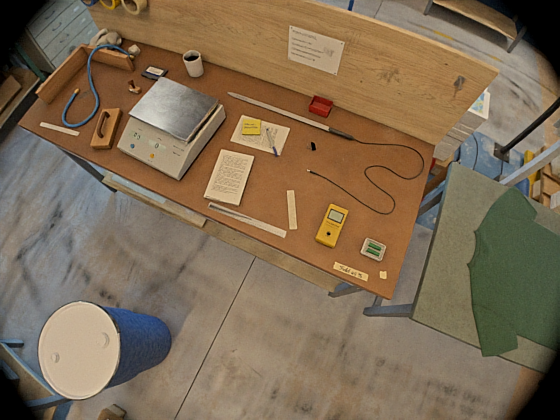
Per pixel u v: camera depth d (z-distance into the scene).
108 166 1.099
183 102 1.062
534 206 1.133
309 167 1.099
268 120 1.177
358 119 1.182
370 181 1.078
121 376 1.081
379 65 0.935
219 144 1.134
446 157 1.919
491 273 1.026
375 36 0.846
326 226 0.982
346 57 0.966
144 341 1.258
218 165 1.083
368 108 1.134
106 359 1.011
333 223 0.986
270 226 1.011
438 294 1.005
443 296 1.002
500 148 2.178
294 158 1.113
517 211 1.119
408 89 0.966
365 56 0.928
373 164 1.105
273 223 1.016
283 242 0.992
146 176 1.082
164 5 1.077
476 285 1.010
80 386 0.968
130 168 1.095
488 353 0.923
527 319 0.958
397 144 1.135
